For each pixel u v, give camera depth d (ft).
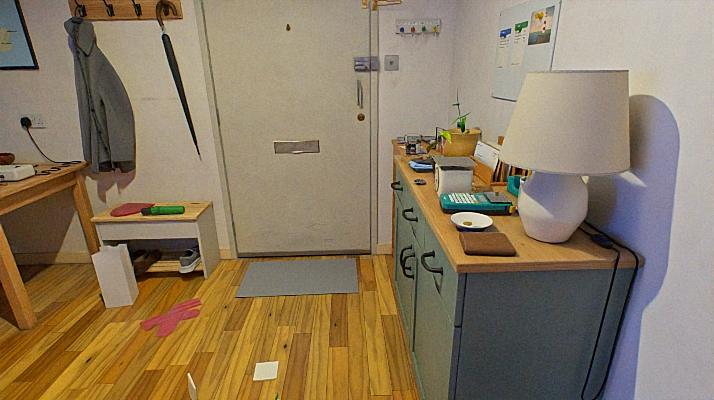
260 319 6.526
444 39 7.205
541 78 2.506
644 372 2.709
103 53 7.123
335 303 6.937
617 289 2.787
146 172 7.941
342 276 7.808
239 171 7.990
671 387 2.483
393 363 5.493
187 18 6.958
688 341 2.349
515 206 3.685
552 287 2.765
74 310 6.872
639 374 2.757
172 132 7.669
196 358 5.660
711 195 2.176
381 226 8.525
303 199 8.248
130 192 8.083
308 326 6.324
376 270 8.054
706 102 2.192
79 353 5.806
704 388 2.250
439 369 3.495
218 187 8.099
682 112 2.350
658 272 2.564
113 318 6.626
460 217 3.301
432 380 3.813
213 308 6.855
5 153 7.527
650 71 2.588
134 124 7.592
